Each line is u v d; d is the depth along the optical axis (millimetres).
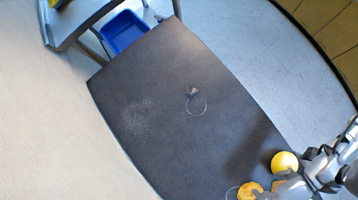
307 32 1217
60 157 225
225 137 444
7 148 130
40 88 279
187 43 513
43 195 141
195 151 444
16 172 124
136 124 476
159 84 494
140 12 1192
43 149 198
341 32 821
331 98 1125
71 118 334
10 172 114
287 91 1193
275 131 430
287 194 232
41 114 241
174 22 535
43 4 468
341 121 1066
